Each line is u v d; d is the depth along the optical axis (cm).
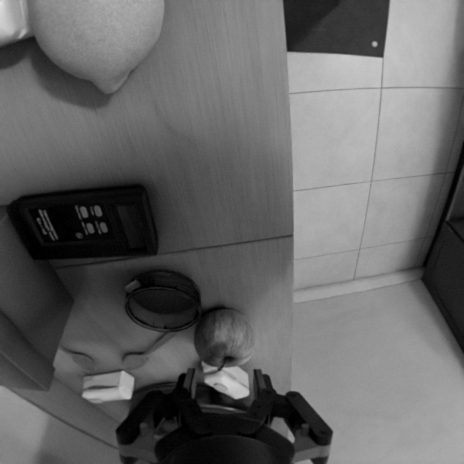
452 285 134.6
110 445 61.4
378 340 142.5
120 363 44.4
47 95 18.6
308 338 151.1
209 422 15.9
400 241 158.1
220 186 25.0
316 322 157.9
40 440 40.9
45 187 23.5
